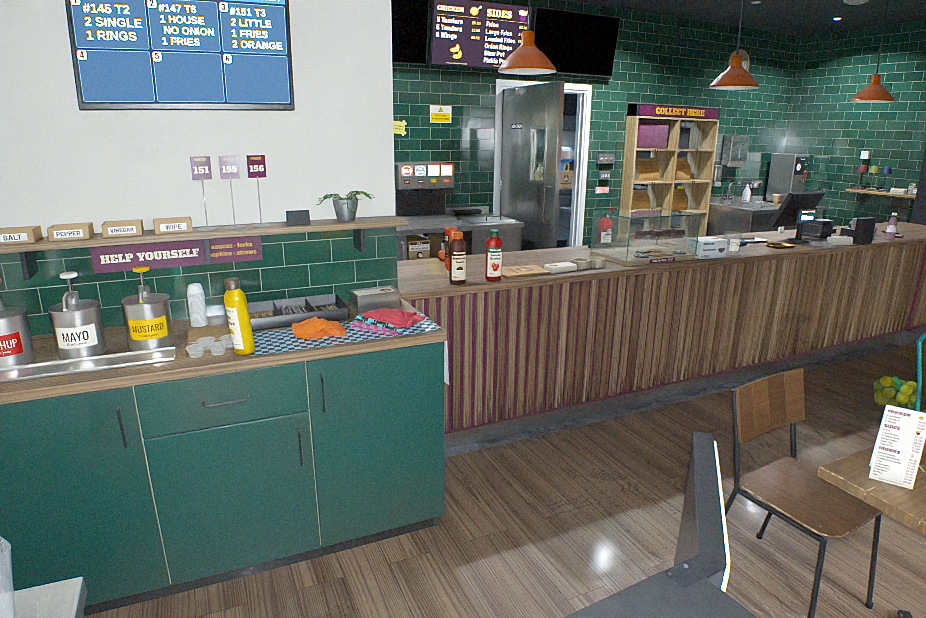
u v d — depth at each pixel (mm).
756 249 3857
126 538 1875
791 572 2207
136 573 1921
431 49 4901
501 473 2899
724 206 6567
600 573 2221
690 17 5975
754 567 2238
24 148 1936
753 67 6588
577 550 2350
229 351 1949
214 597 2074
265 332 2137
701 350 3718
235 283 1850
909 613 1935
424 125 5162
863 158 6234
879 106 6034
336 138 2376
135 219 2146
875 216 6229
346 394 2072
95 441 1755
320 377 1990
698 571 1070
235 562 2066
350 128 2389
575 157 6017
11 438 1651
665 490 2756
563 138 11474
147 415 1802
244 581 2158
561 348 3226
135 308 1885
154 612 1994
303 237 2402
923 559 2249
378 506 2258
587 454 3077
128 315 1898
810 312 4123
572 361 3285
